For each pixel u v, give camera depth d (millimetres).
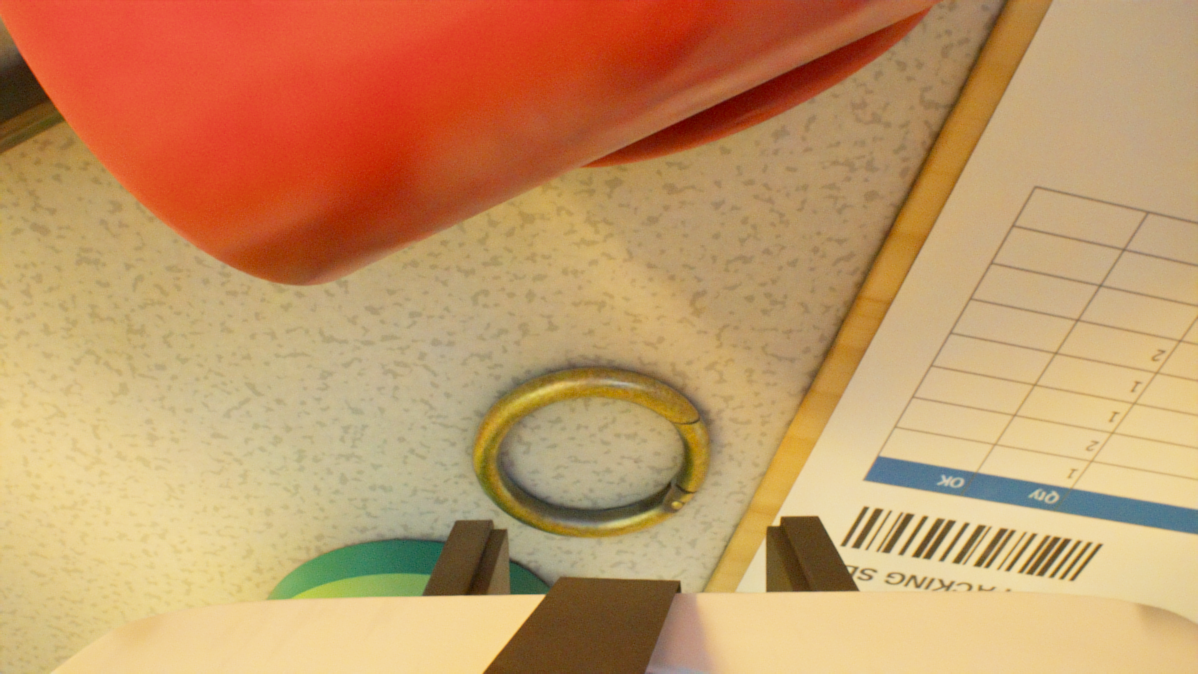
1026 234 246
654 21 131
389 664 102
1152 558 311
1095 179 237
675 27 132
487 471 286
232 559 316
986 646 103
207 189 143
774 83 216
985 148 233
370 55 131
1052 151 233
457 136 141
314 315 264
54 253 254
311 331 267
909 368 269
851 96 230
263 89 134
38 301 262
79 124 137
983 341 264
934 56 225
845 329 263
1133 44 218
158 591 325
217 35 131
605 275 257
